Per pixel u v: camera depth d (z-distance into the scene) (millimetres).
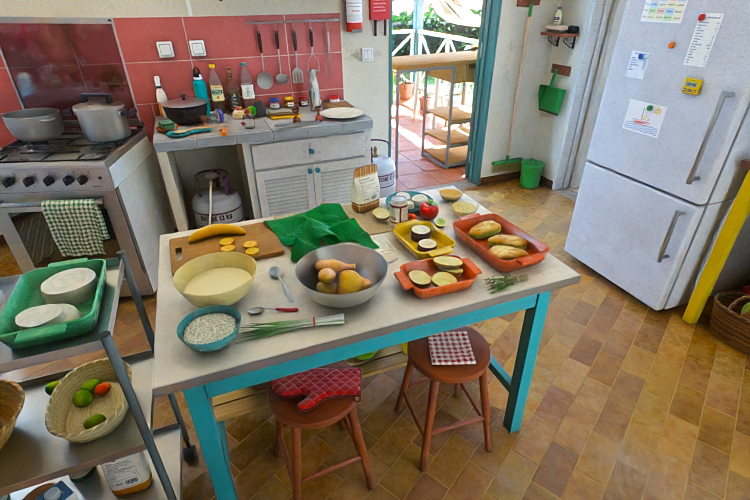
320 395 1406
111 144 2372
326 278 1242
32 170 2174
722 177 2062
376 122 3427
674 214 2155
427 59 4024
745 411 1929
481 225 1622
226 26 2770
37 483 1122
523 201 3760
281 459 1747
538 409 1936
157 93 2734
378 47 3166
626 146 2392
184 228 2704
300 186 2855
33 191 2225
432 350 1592
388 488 1643
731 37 1861
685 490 1639
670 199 2224
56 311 1044
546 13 3509
